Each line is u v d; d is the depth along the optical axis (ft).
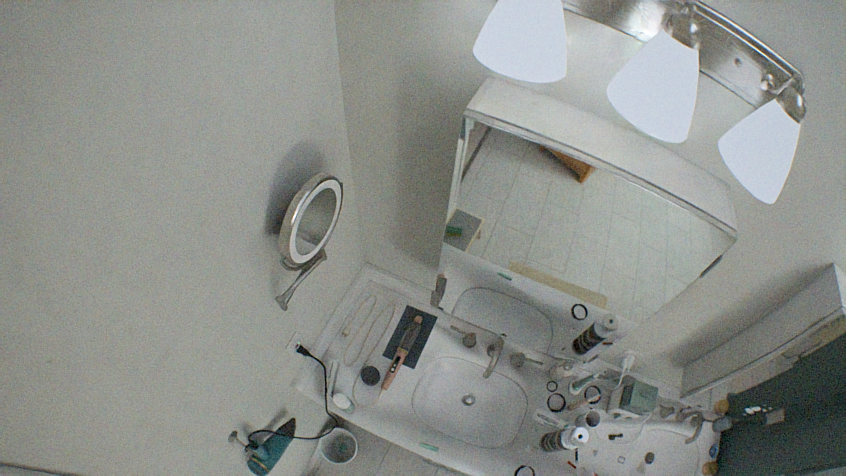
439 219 3.329
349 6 1.974
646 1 1.182
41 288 0.823
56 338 0.921
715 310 2.505
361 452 6.024
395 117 2.600
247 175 2.012
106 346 1.250
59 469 0.845
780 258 1.759
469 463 3.627
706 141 1.601
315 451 5.704
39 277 0.808
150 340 1.581
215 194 1.804
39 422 0.772
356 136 2.938
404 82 2.315
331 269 3.758
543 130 1.742
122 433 1.386
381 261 4.487
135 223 1.309
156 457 1.719
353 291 4.457
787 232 1.597
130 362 1.439
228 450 2.740
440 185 2.972
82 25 0.655
